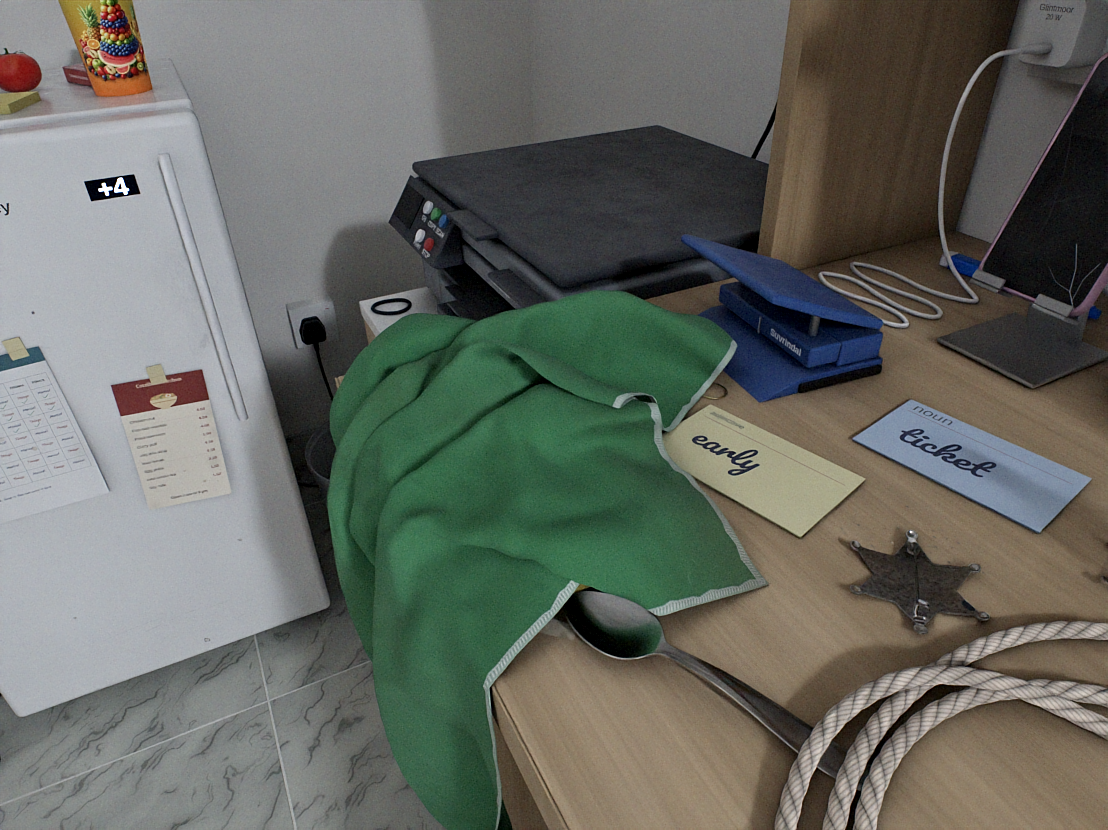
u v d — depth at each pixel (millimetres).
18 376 855
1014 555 356
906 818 254
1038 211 481
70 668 1078
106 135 782
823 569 352
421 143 1423
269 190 1342
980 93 638
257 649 1233
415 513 377
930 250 675
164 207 840
